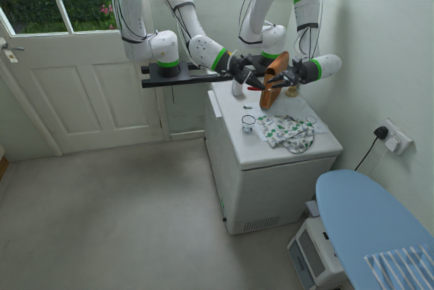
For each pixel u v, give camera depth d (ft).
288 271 5.185
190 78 5.023
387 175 3.629
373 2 3.476
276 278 5.082
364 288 2.457
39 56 5.165
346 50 4.107
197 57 3.240
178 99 6.704
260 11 4.179
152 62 5.736
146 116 6.915
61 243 5.426
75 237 5.530
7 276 4.932
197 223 5.868
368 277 2.531
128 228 5.721
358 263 2.625
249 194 4.385
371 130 3.811
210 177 6.835
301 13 3.870
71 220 5.809
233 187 4.436
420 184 3.149
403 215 3.049
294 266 5.224
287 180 4.320
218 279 5.030
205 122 6.974
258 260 5.320
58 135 6.710
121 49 5.427
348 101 4.217
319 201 3.155
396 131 3.292
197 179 6.771
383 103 3.534
